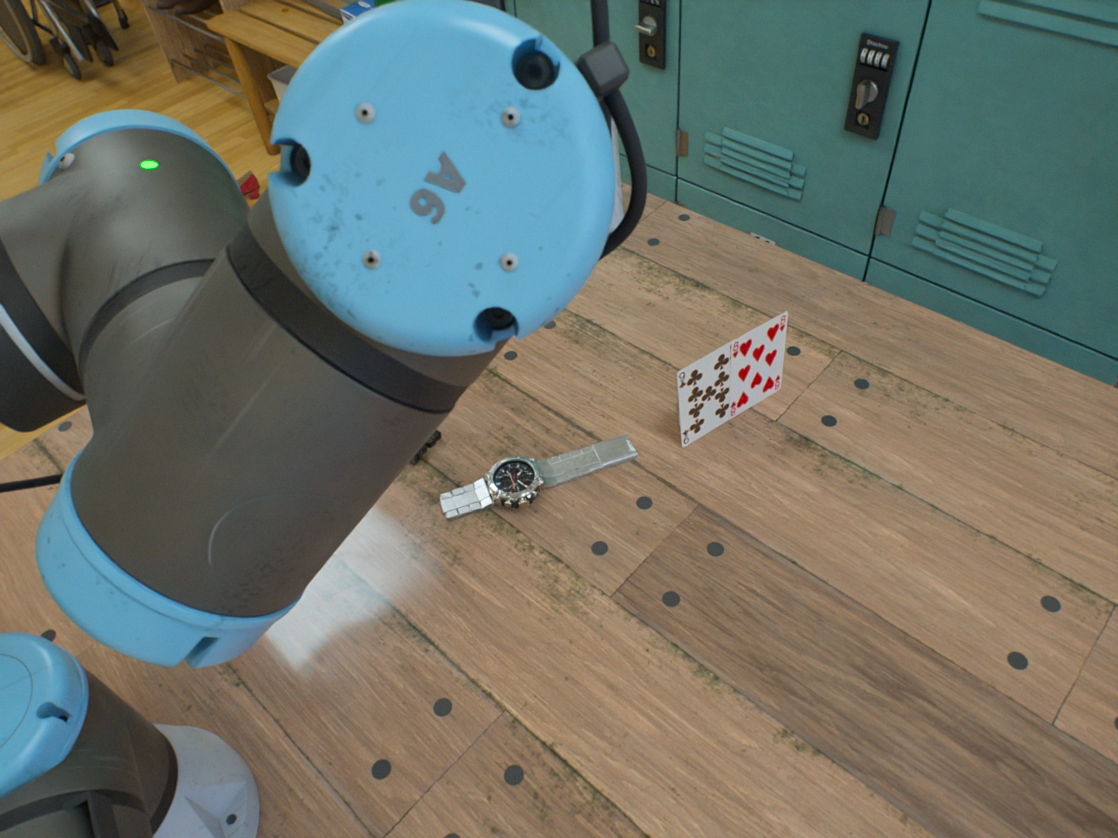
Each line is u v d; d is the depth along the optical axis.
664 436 0.724
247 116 3.097
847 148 1.184
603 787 0.532
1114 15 0.858
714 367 0.675
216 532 0.174
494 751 0.554
